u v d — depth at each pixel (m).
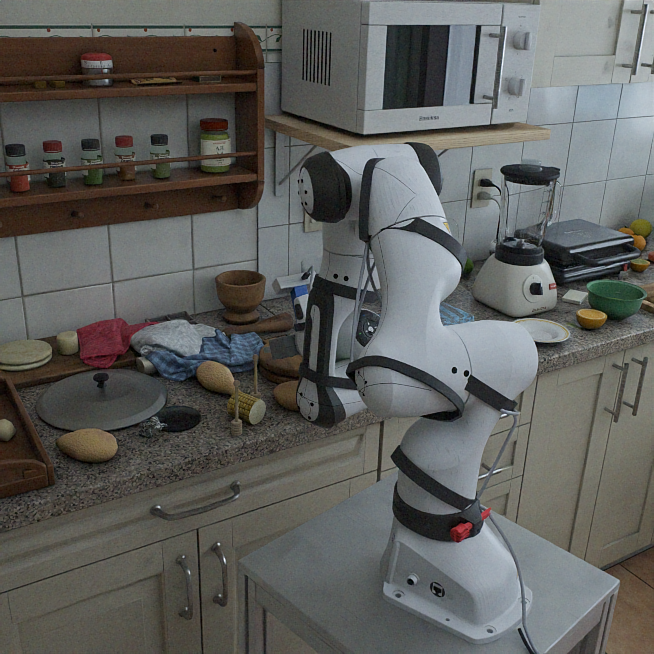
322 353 1.337
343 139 1.680
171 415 1.548
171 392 1.651
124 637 1.542
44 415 1.525
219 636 1.673
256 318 1.996
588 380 2.054
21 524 1.297
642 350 2.121
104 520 1.427
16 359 1.676
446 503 1.083
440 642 1.065
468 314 1.998
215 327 1.961
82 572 1.438
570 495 2.198
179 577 1.560
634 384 2.157
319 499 1.686
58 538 1.388
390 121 1.681
